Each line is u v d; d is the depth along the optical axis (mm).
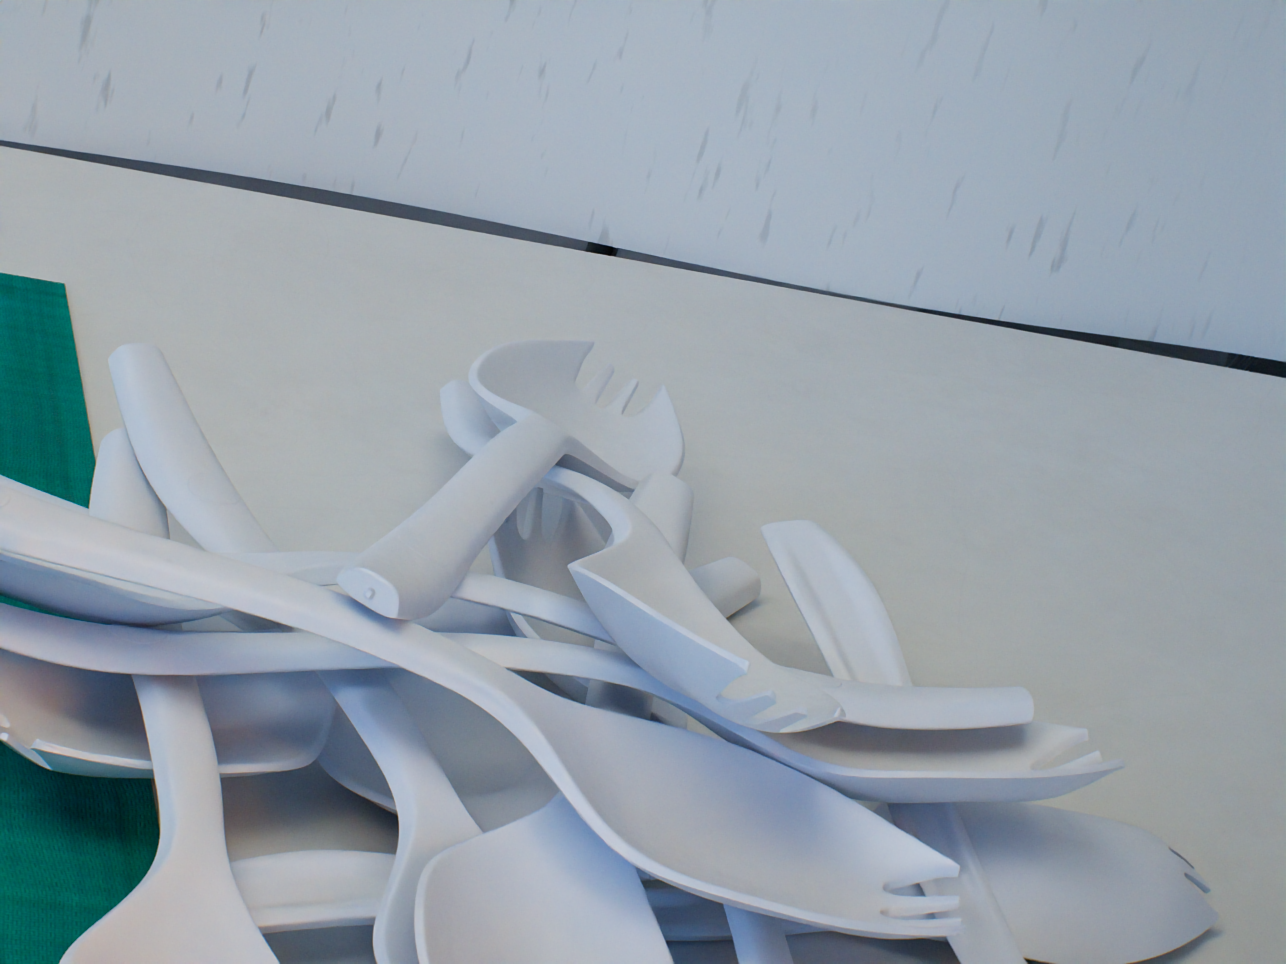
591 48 718
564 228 732
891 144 734
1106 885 526
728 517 632
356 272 687
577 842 483
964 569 639
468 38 714
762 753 501
